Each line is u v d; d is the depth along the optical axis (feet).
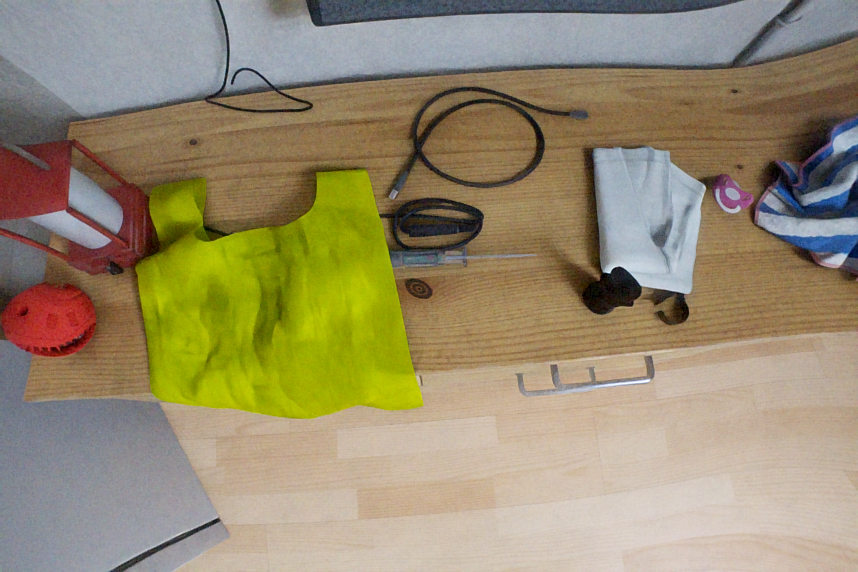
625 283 1.465
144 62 1.852
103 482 2.181
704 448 3.163
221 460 3.215
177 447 3.132
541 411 3.267
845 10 2.013
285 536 3.073
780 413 3.210
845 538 3.012
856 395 3.243
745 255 1.751
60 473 1.979
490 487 3.138
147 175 1.896
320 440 3.242
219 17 1.686
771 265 1.737
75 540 1.869
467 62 2.093
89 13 1.627
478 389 3.316
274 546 3.055
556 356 1.661
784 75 1.981
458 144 1.902
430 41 1.949
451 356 1.667
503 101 1.933
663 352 1.665
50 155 1.314
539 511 3.088
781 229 1.720
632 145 1.889
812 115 1.920
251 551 3.045
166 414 3.306
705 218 1.796
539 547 3.024
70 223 1.429
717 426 3.201
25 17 1.674
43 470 1.920
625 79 1.983
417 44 1.961
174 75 1.961
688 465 3.135
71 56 1.796
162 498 2.576
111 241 1.640
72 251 1.634
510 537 3.047
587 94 1.960
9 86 1.961
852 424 3.190
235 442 3.248
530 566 2.991
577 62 2.125
